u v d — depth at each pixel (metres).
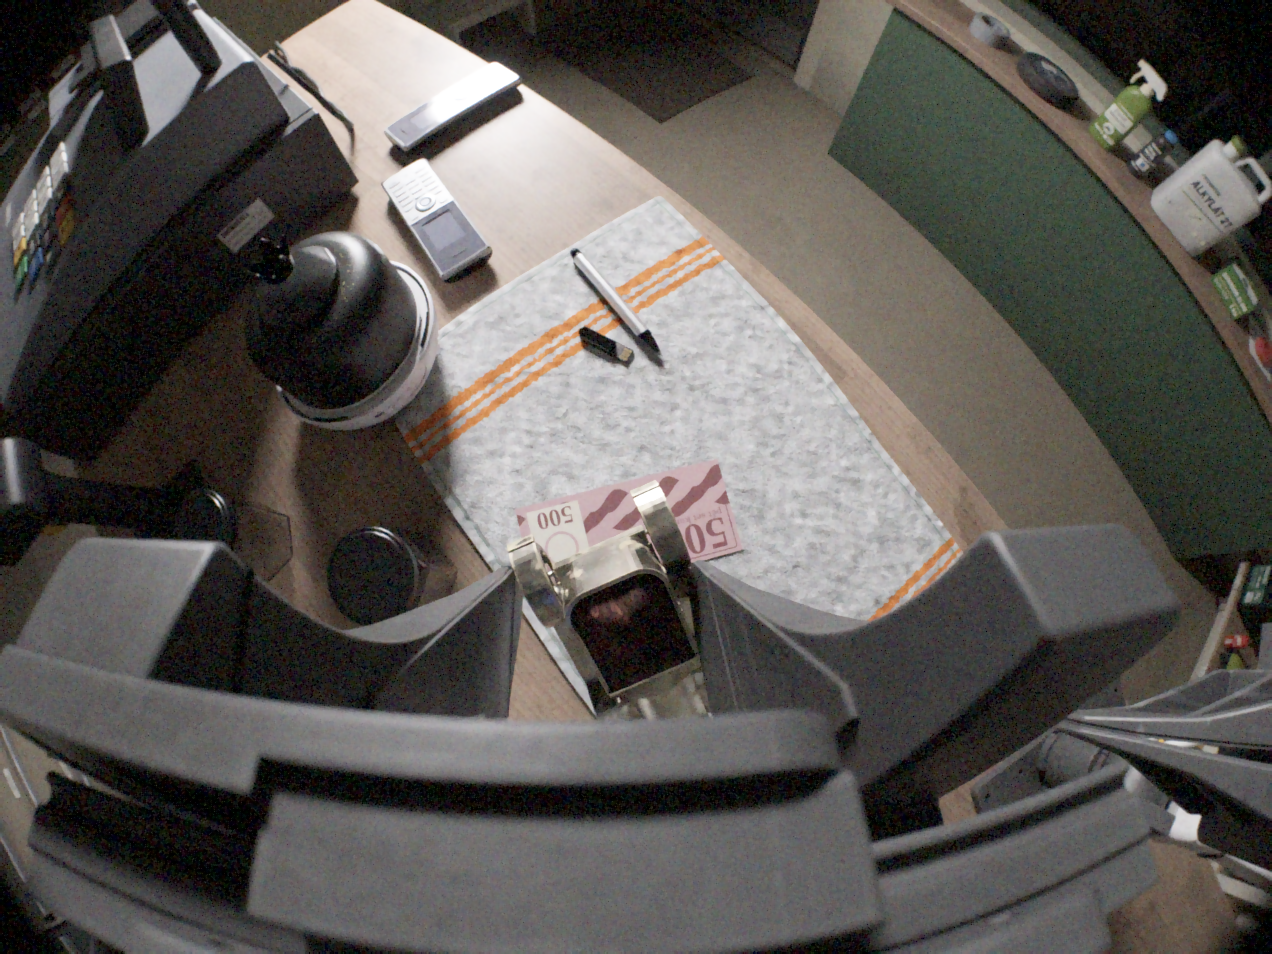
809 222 1.490
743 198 1.493
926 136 1.204
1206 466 1.070
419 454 0.383
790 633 0.075
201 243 0.327
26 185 0.270
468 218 0.403
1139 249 0.903
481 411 0.391
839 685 0.057
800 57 1.547
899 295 1.462
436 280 0.412
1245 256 0.808
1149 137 0.845
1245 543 1.037
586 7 1.659
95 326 0.284
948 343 1.444
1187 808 0.098
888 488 0.396
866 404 0.410
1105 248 0.992
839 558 0.385
